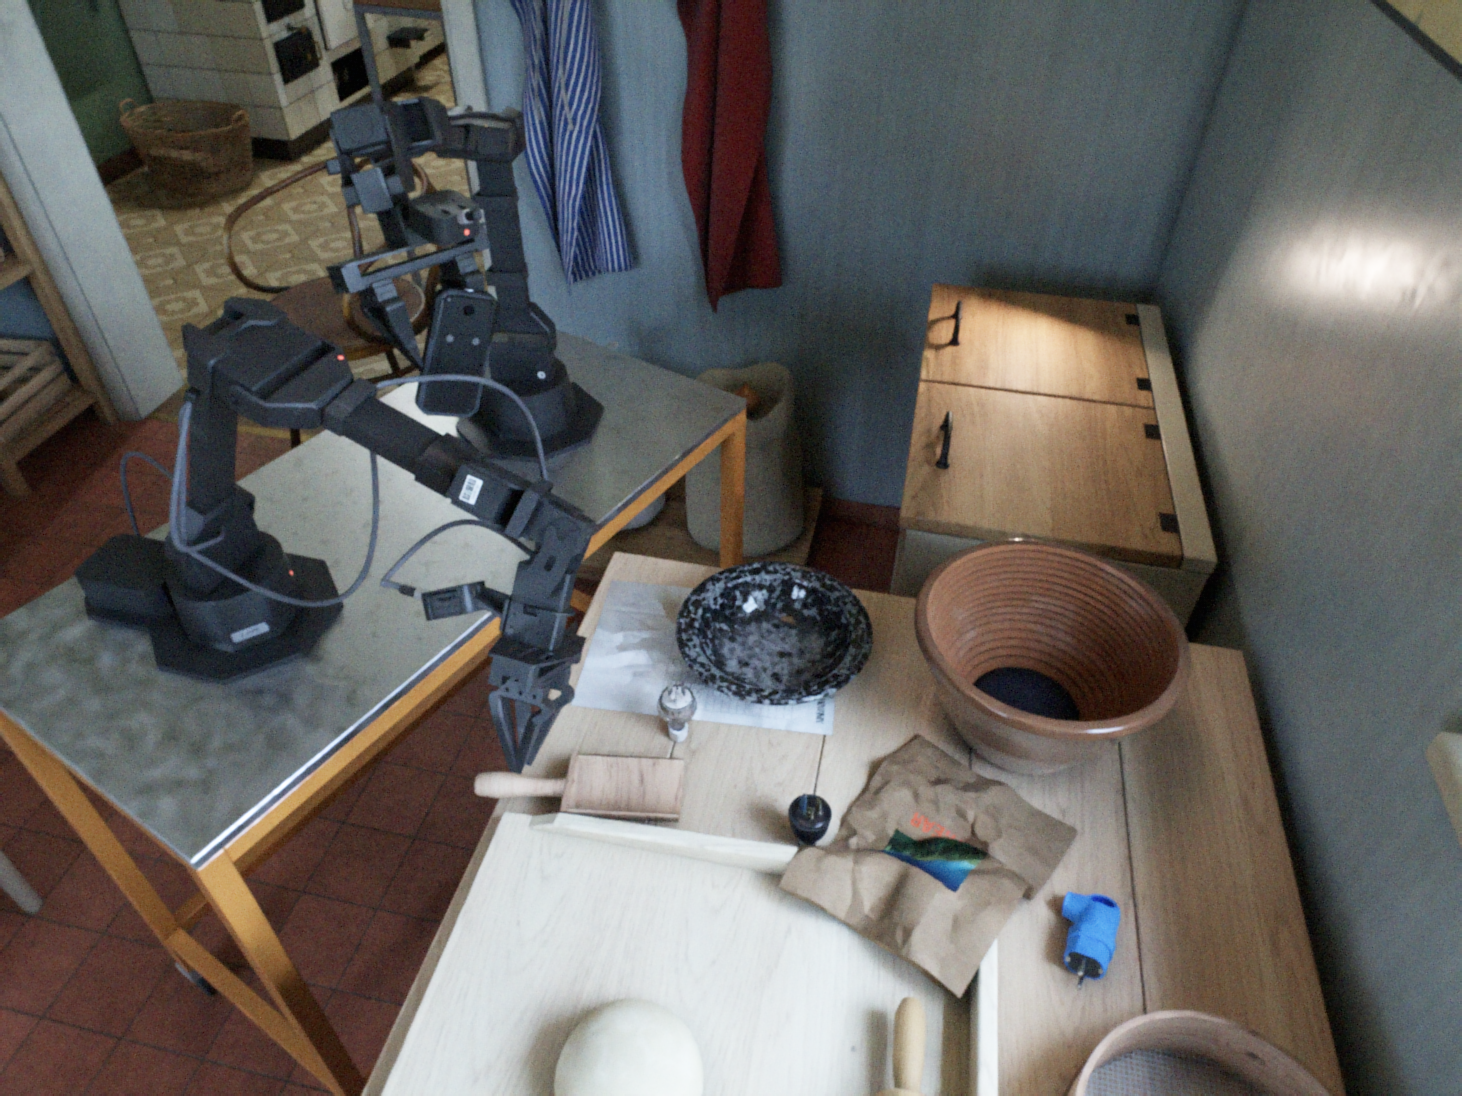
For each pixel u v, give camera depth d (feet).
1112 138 6.112
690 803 3.339
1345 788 3.057
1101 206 6.390
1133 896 3.116
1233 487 4.483
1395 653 2.887
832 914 2.956
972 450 4.900
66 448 9.274
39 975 5.513
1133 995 2.863
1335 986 2.936
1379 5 3.699
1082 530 4.442
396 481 4.455
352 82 16.397
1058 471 4.775
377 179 2.801
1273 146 4.654
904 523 4.539
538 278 7.650
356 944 5.667
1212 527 4.688
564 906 2.983
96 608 3.788
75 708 3.458
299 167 14.663
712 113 6.318
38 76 8.004
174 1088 5.079
